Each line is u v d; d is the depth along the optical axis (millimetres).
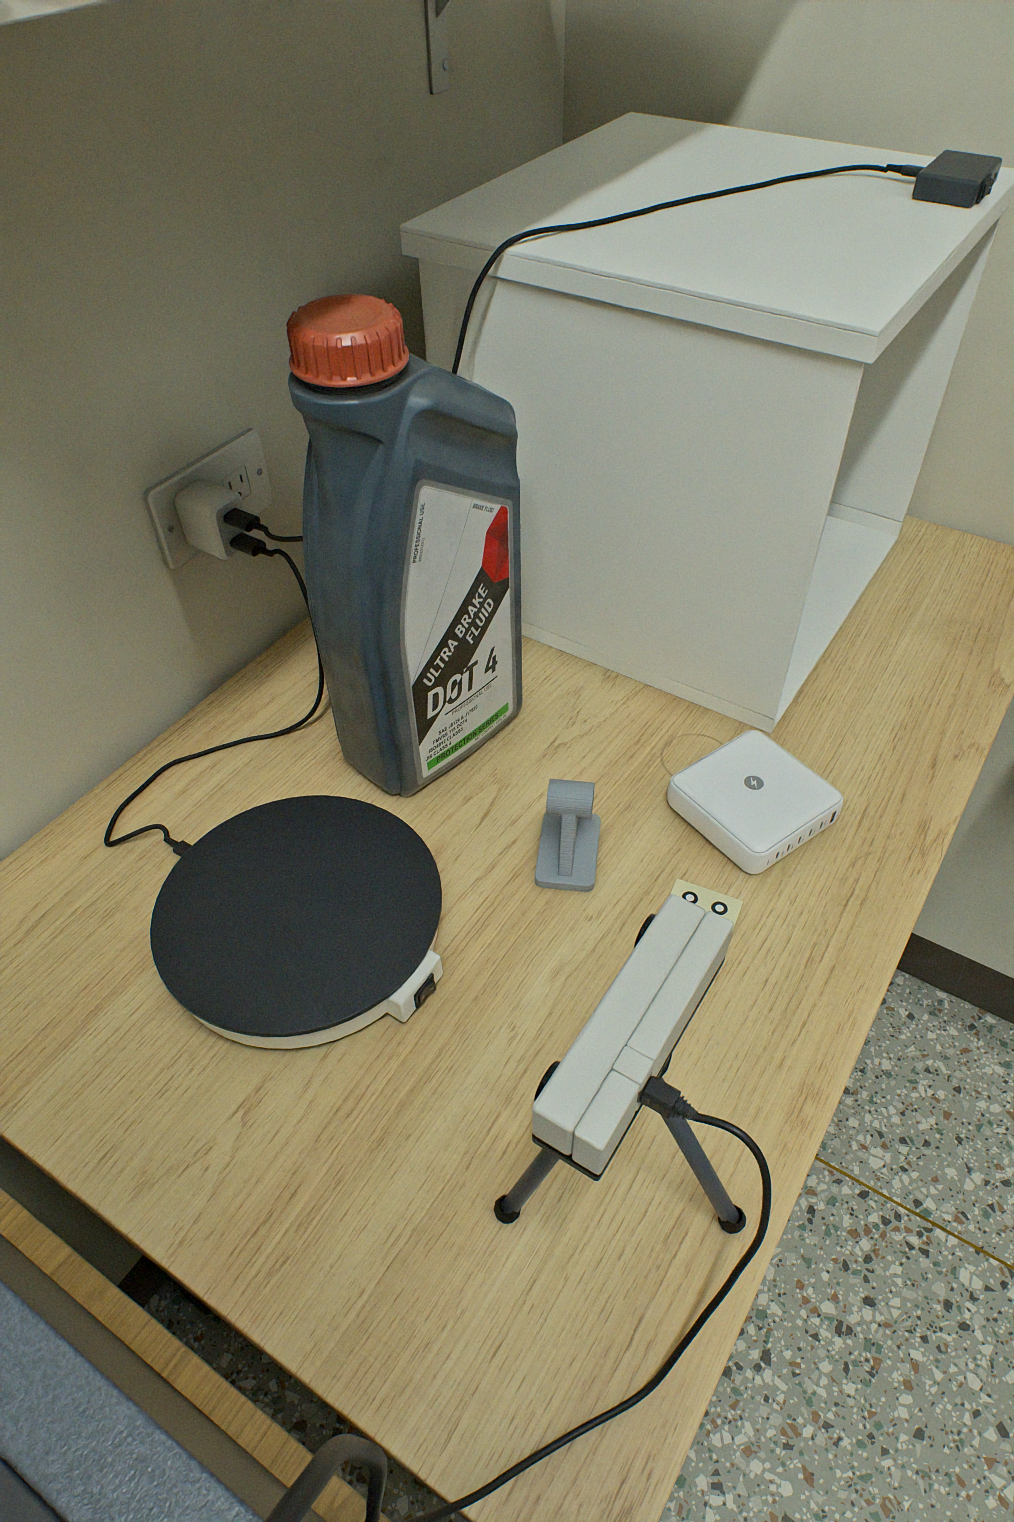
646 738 816
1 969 670
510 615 738
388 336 533
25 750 727
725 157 798
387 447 569
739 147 817
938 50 792
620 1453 477
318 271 789
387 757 735
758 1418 1125
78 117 580
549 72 942
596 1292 527
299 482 868
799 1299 1209
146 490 728
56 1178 573
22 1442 141
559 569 832
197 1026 638
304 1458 494
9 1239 568
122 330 660
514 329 707
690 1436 482
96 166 601
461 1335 513
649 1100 435
